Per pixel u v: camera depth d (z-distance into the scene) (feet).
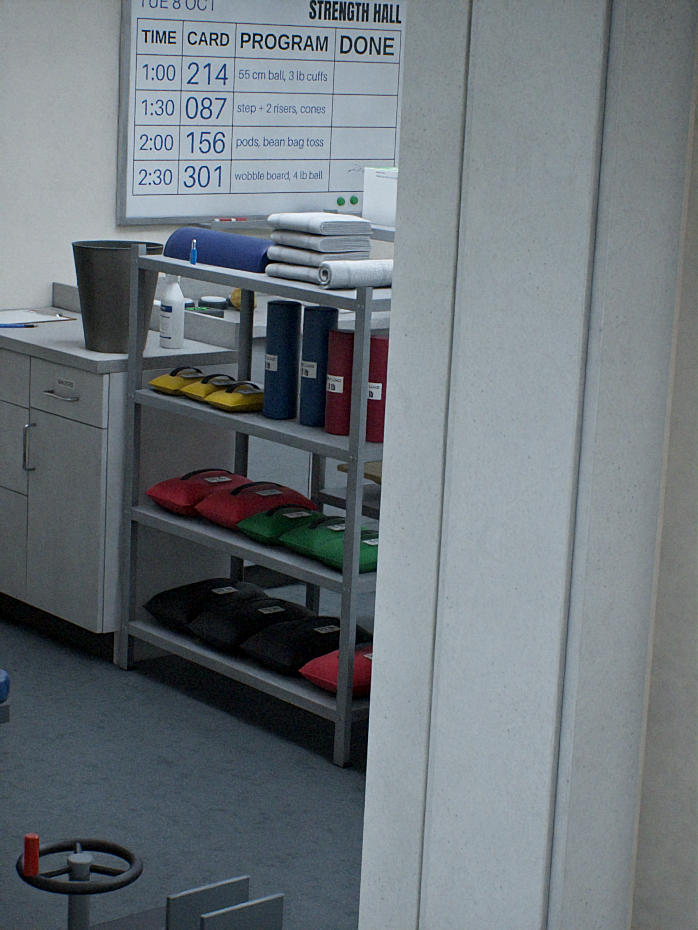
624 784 5.107
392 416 5.732
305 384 17.918
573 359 4.813
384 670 5.855
